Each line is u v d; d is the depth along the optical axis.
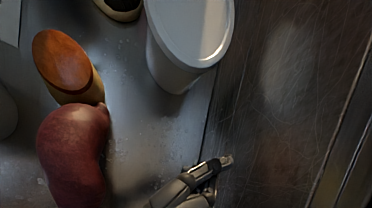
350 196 0.082
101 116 0.166
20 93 0.163
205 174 0.102
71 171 0.136
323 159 0.095
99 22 0.171
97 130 0.156
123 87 0.196
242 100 0.173
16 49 0.153
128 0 0.165
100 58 0.179
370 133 0.077
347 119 0.086
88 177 0.147
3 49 0.150
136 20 0.182
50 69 0.138
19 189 0.184
